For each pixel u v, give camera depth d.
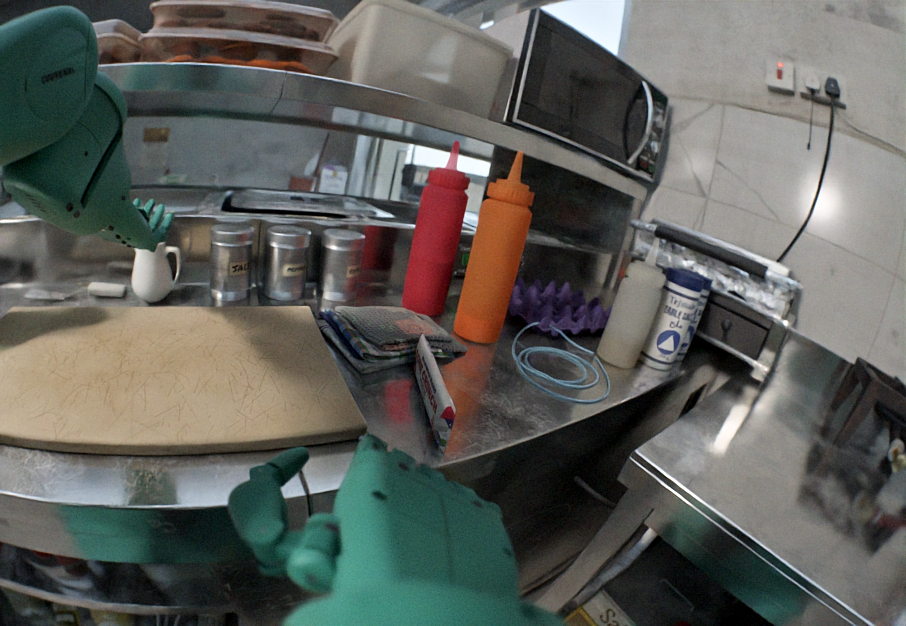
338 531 0.102
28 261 0.280
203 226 0.459
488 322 0.504
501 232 0.463
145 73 0.303
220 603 0.304
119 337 0.274
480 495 0.348
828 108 0.470
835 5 0.310
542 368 0.482
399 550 0.090
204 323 0.357
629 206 0.981
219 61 0.401
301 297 0.528
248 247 0.459
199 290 0.464
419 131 0.676
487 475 0.321
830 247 0.540
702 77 0.778
